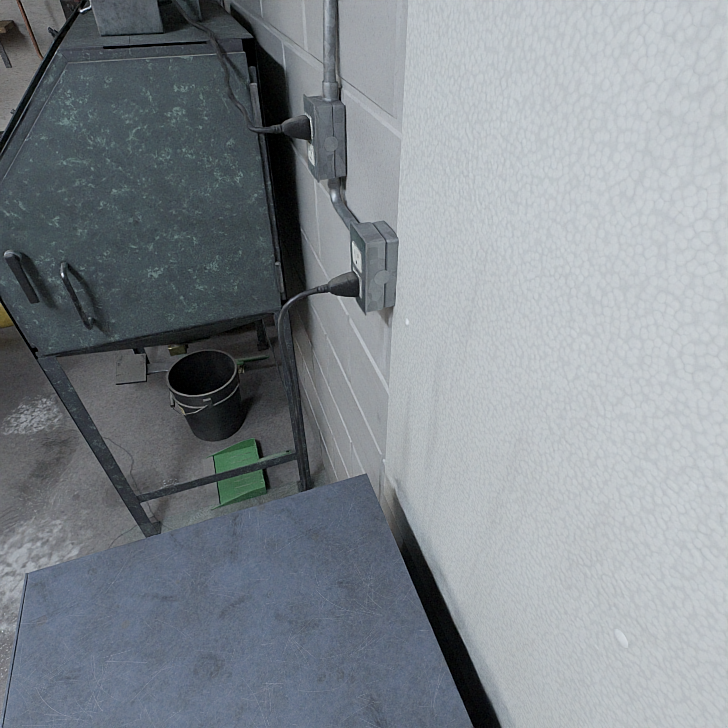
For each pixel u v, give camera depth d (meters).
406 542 0.909
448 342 0.531
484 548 0.563
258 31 1.187
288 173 1.231
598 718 0.412
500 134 0.360
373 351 0.842
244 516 0.774
